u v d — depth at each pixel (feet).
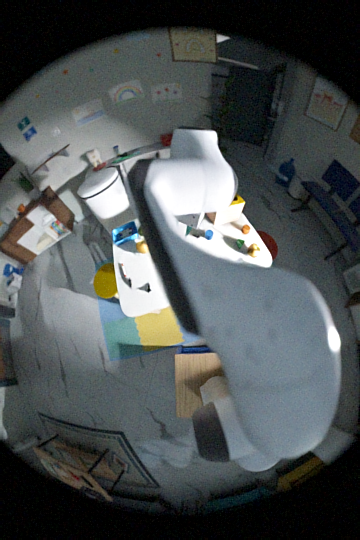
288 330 0.190
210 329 0.267
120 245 2.312
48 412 2.047
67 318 3.567
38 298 3.981
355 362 1.656
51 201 3.277
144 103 2.081
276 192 4.805
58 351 3.135
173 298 0.291
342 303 2.693
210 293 0.265
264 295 0.233
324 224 3.927
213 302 0.259
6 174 1.543
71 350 3.153
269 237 2.859
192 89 1.842
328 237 3.710
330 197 2.748
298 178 3.722
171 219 0.383
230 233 2.182
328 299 2.884
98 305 3.650
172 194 0.521
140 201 0.418
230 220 2.242
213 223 2.240
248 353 0.219
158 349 3.073
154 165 0.463
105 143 2.916
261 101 3.679
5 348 2.711
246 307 0.235
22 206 2.701
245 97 3.889
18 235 2.985
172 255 0.323
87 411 2.324
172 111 2.544
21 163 1.716
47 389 2.508
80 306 3.689
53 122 1.377
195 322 0.276
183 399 1.791
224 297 0.254
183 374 1.985
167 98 2.068
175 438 1.992
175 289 0.292
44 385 2.562
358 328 1.943
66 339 3.296
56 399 2.381
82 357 3.067
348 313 2.491
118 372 2.890
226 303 0.250
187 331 0.305
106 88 1.235
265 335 0.206
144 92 1.726
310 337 0.168
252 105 4.283
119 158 3.097
